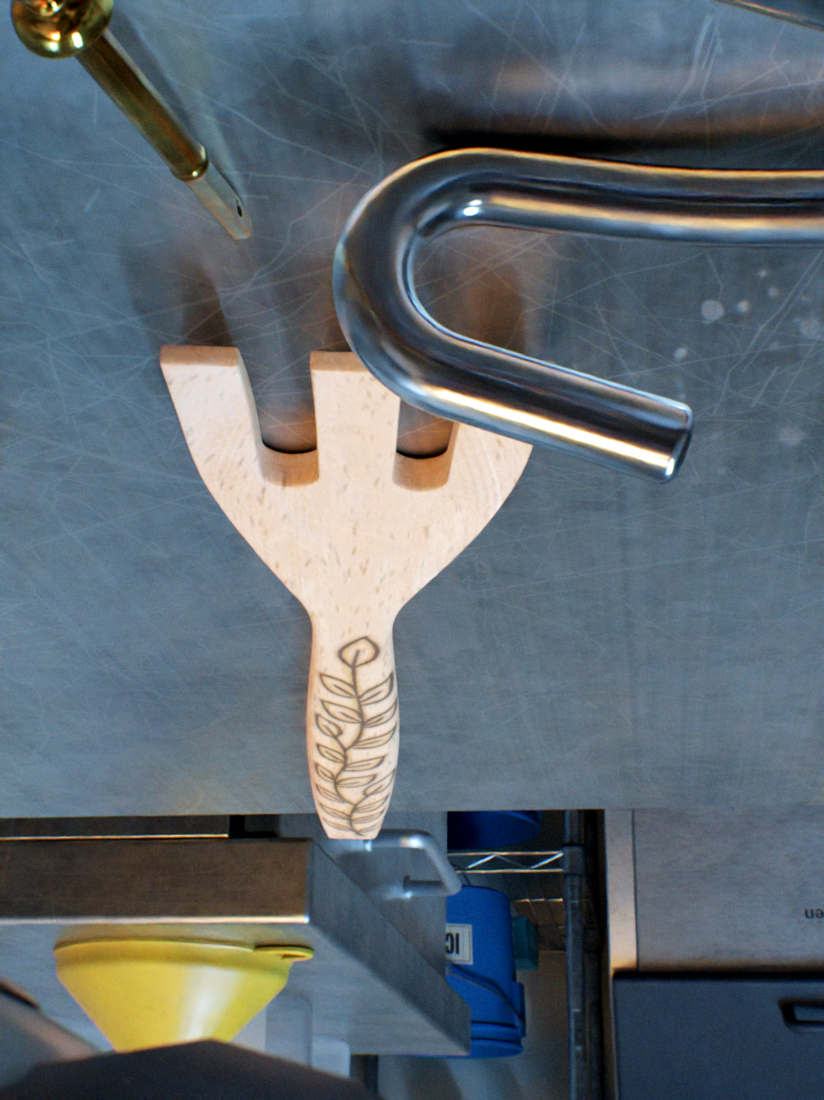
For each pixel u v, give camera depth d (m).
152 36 0.167
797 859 2.158
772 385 0.234
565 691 0.373
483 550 0.295
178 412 0.226
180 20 0.165
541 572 0.304
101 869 0.713
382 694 0.344
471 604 0.321
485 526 0.284
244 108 0.177
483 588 0.313
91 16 0.143
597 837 3.023
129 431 0.253
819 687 0.366
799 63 0.168
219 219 0.188
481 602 0.320
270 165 0.187
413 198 0.176
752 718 0.390
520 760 0.432
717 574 0.303
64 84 0.174
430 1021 1.049
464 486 0.253
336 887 0.748
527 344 0.224
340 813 0.430
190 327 0.222
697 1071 2.131
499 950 2.321
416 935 1.127
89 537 0.293
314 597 0.297
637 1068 2.143
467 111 0.177
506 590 0.314
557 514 0.279
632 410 0.167
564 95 0.174
